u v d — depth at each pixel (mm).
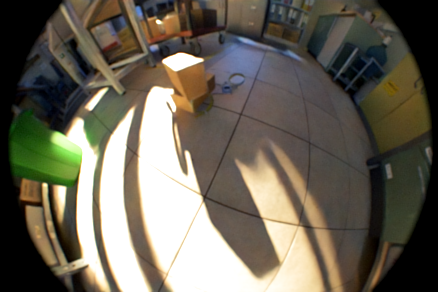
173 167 268
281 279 108
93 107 447
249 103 376
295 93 430
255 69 522
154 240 172
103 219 167
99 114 395
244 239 185
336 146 294
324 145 296
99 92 558
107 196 208
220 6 935
